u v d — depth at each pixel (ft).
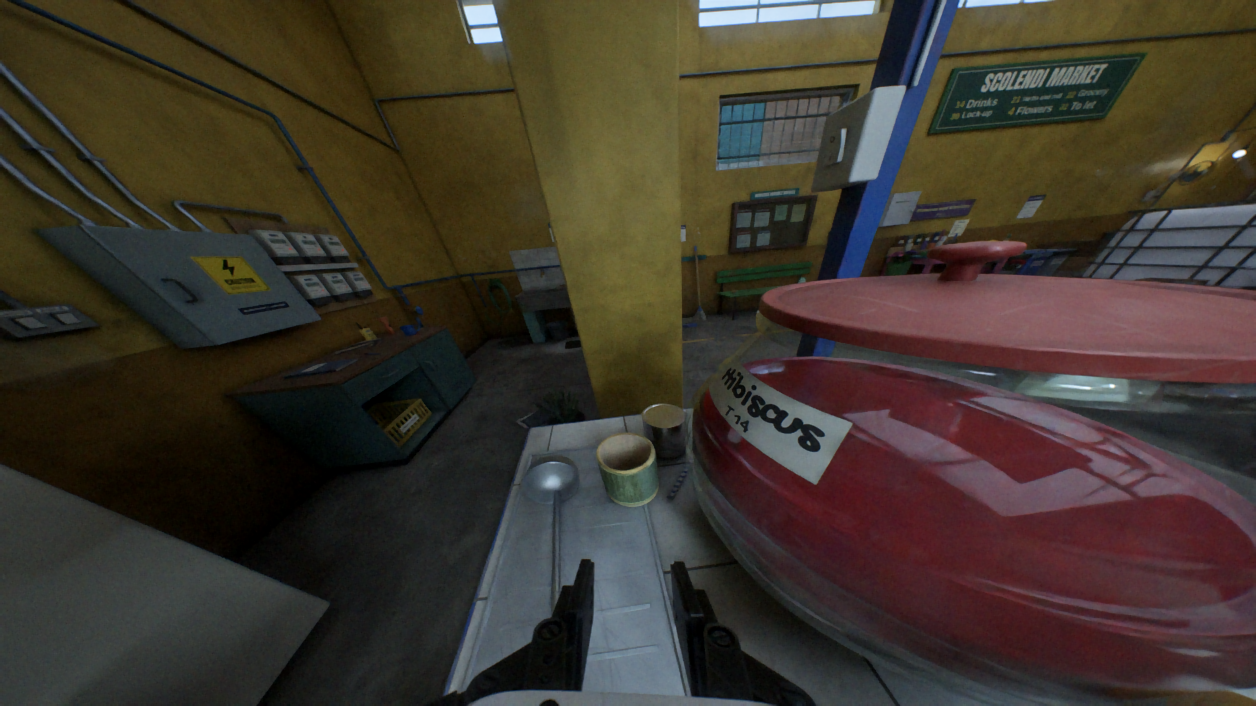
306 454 4.521
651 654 0.733
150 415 3.118
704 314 12.167
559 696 0.225
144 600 1.821
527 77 1.980
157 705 1.793
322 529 3.857
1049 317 0.328
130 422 2.981
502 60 7.835
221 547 3.444
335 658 2.531
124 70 3.437
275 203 4.856
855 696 0.639
